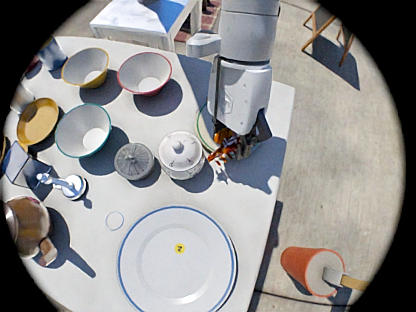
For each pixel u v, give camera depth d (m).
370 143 1.299
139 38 0.551
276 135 0.451
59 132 0.371
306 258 0.783
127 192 0.399
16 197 0.307
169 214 0.362
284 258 0.996
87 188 0.397
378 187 1.201
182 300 0.328
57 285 0.336
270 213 0.399
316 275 0.740
